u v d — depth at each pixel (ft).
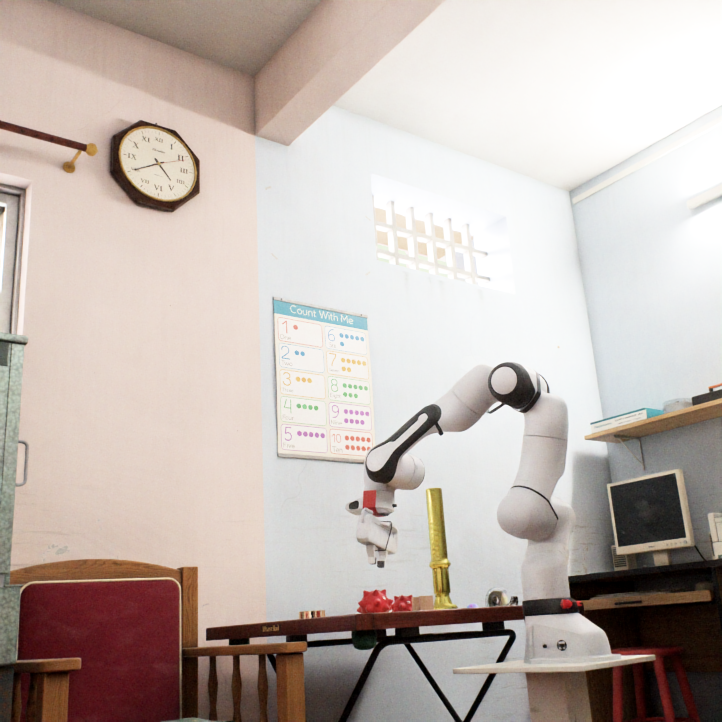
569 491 12.325
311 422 9.948
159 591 7.785
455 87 11.434
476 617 6.975
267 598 9.005
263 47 10.411
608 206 13.705
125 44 9.889
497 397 6.817
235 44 10.326
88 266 8.843
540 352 12.807
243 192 10.313
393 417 10.735
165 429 8.849
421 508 10.594
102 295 8.846
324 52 9.477
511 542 11.352
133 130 9.471
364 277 11.104
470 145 12.845
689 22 10.470
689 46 10.917
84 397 8.430
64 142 8.657
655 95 11.907
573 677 6.298
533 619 6.422
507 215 13.255
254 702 8.599
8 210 8.824
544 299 13.221
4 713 5.479
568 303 13.558
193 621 8.135
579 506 12.364
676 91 11.847
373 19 8.768
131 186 9.271
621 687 10.518
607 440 12.696
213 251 9.817
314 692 9.026
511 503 6.491
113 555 8.168
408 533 10.364
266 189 10.534
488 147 12.932
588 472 12.696
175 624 7.800
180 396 9.056
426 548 10.465
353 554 9.804
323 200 11.051
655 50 10.951
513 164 13.461
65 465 8.134
